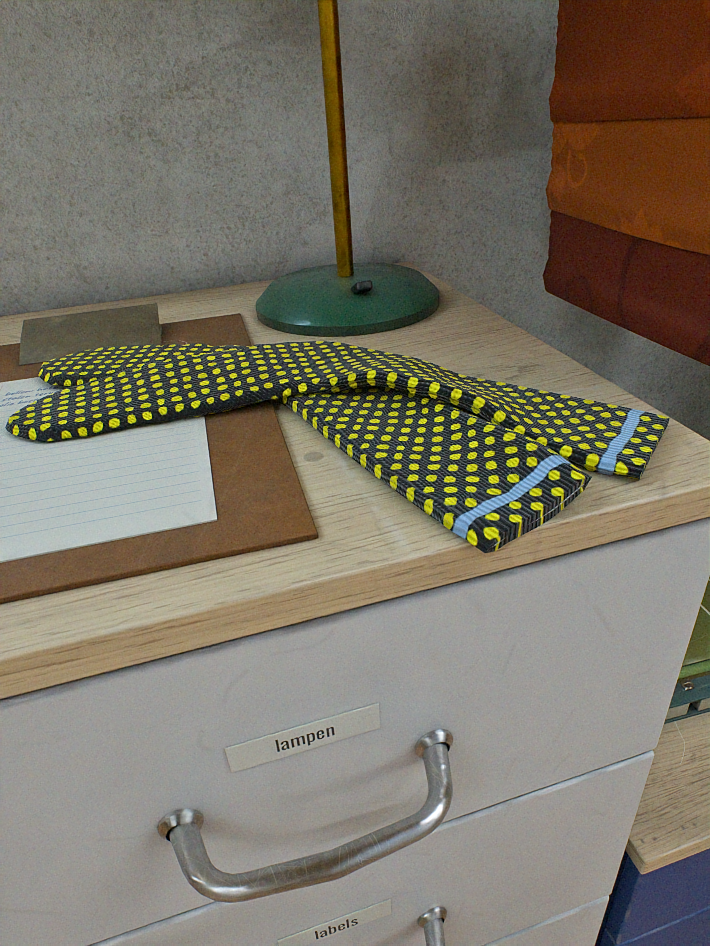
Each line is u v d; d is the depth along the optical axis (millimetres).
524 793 376
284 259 632
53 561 255
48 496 296
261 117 565
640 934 562
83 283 589
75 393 376
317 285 508
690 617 335
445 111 607
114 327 476
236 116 559
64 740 249
